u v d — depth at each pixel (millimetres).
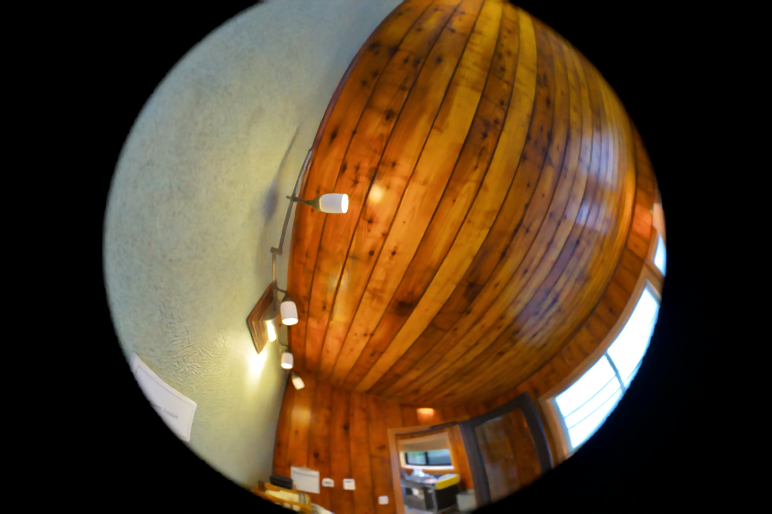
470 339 882
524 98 371
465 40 283
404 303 821
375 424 1044
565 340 859
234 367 313
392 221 682
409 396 1293
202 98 64
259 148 275
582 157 385
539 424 404
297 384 724
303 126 423
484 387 1167
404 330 895
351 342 996
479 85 403
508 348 902
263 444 331
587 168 396
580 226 530
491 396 1289
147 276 64
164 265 102
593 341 545
